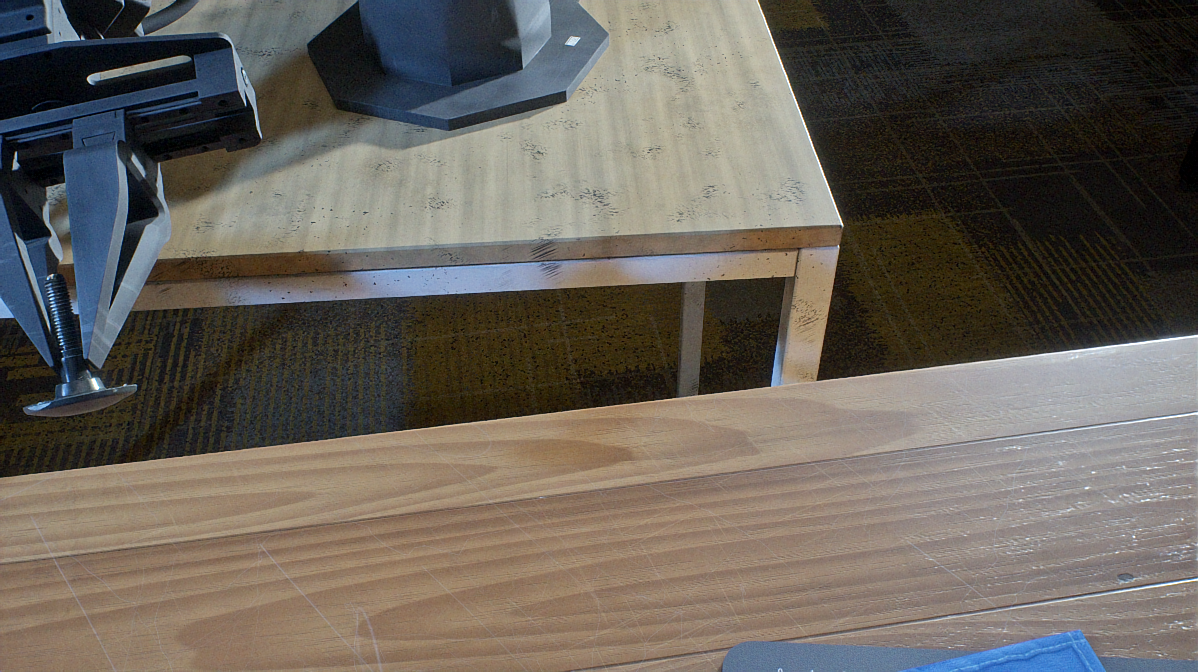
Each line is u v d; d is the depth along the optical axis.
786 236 0.625
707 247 0.627
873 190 2.197
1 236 0.372
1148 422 0.520
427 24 0.699
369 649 0.435
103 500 0.493
